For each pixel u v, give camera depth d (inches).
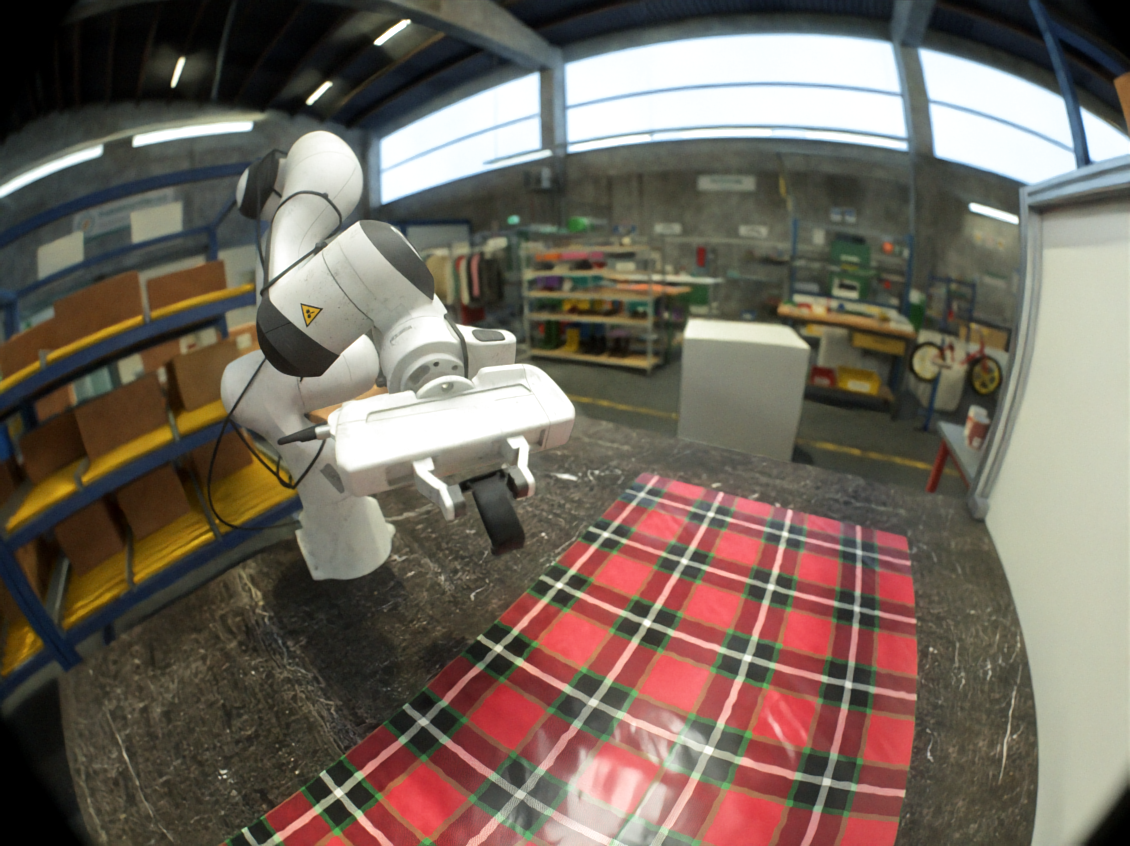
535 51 281.48
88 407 25.06
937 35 130.64
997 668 11.38
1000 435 21.92
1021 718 7.71
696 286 240.53
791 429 79.00
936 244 210.53
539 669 17.61
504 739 13.89
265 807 7.80
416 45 281.67
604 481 34.19
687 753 12.94
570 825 10.14
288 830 7.23
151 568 29.50
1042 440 15.99
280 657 16.05
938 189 201.34
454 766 12.38
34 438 18.71
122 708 7.78
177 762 7.32
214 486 52.13
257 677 14.36
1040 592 12.11
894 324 108.16
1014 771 5.35
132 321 25.60
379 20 223.99
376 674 16.45
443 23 198.15
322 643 17.66
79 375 33.32
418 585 22.86
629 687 16.50
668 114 298.09
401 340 13.49
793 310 128.38
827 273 282.57
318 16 186.56
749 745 12.80
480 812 10.47
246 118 85.22
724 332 83.64
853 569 21.89
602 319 172.08
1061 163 111.96
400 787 10.96
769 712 14.17
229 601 18.85
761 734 13.19
